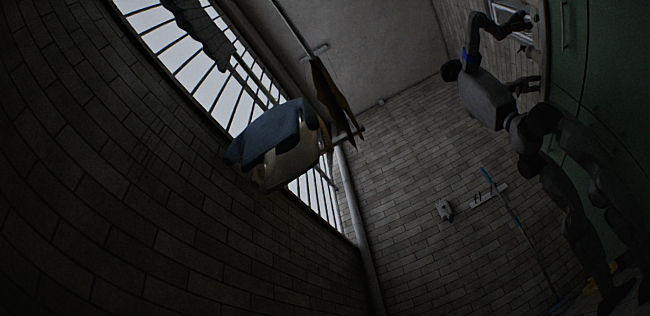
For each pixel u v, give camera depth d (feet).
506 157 5.199
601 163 1.076
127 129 1.587
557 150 2.492
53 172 0.775
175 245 1.599
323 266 3.774
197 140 2.491
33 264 0.385
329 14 6.933
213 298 1.640
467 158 5.879
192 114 2.583
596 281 0.990
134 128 1.671
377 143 8.056
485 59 5.857
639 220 0.560
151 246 1.376
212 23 2.368
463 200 5.228
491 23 2.409
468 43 2.646
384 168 7.210
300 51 7.637
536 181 4.324
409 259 5.021
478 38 2.547
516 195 4.473
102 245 0.980
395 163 7.114
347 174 7.473
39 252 0.470
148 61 2.093
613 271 1.391
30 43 0.545
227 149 2.702
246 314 1.845
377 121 8.793
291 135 2.334
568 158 2.252
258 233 2.741
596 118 1.456
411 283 4.609
